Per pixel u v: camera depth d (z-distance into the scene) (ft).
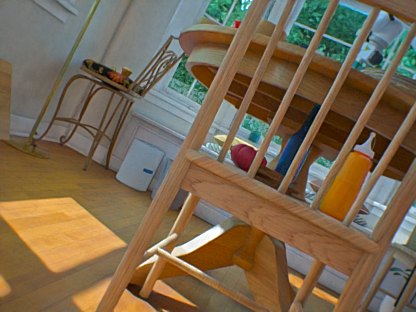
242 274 6.243
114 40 9.745
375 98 2.236
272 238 4.361
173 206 8.426
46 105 7.349
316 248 2.341
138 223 6.182
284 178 2.411
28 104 8.101
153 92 9.538
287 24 10.804
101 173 8.494
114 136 9.079
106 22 9.216
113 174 9.033
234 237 4.338
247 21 2.349
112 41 9.753
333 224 2.298
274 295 3.988
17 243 3.641
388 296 7.464
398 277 8.215
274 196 2.358
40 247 3.786
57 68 8.398
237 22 4.315
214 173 2.458
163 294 4.105
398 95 2.813
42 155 7.262
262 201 2.403
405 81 2.936
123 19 9.737
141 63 9.573
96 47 9.319
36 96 8.208
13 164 5.992
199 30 3.609
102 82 8.455
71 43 8.431
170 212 8.071
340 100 3.029
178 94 10.189
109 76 7.963
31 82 7.878
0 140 7.022
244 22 2.357
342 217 2.764
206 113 2.430
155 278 3.809
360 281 2.250
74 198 5.825
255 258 4.355
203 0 9.617
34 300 2.919
